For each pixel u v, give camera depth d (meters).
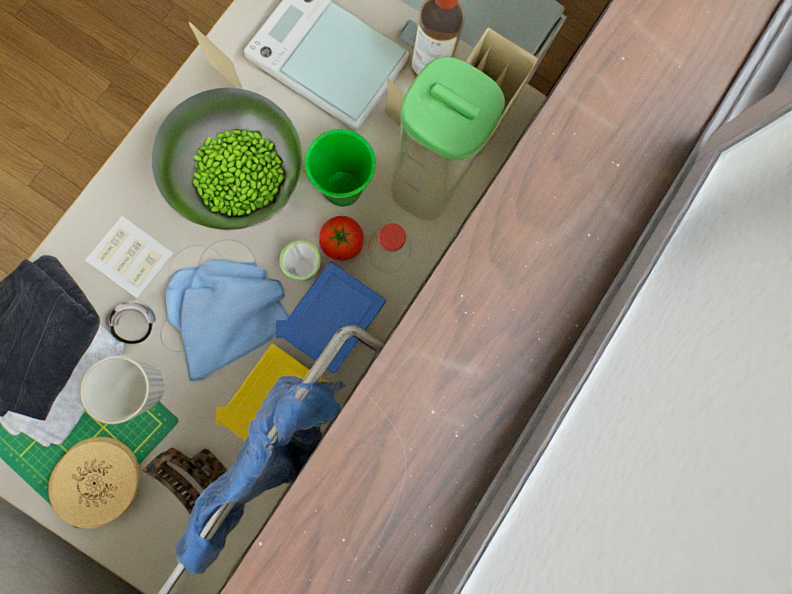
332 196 0.698
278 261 0.769
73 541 0.706
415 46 0.748
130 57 1.679
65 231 0.754
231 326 0.722
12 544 0.719
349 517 0.408
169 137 0.726
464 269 0.437
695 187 0.409
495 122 0.544
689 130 0.465
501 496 0.387
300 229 0.777
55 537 0.788
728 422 0.225
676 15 0.478
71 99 1.651
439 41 0.703
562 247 0.445
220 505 0.469
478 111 0.532
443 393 0.424
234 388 0.744
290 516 0.405
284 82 0.789
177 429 0.732
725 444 0.219
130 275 0.752
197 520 0.472
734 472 0.205
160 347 0.744
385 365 0.424
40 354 0.669
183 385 0.740
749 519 0.186
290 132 0.739
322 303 0.713
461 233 0.441
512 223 0.445
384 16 0.826
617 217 0.451
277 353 0.703
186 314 0.718
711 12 0.481
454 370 0.427
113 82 1.666
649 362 0.319
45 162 1.622
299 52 0.779
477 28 0.971
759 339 0.240
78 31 1.678
